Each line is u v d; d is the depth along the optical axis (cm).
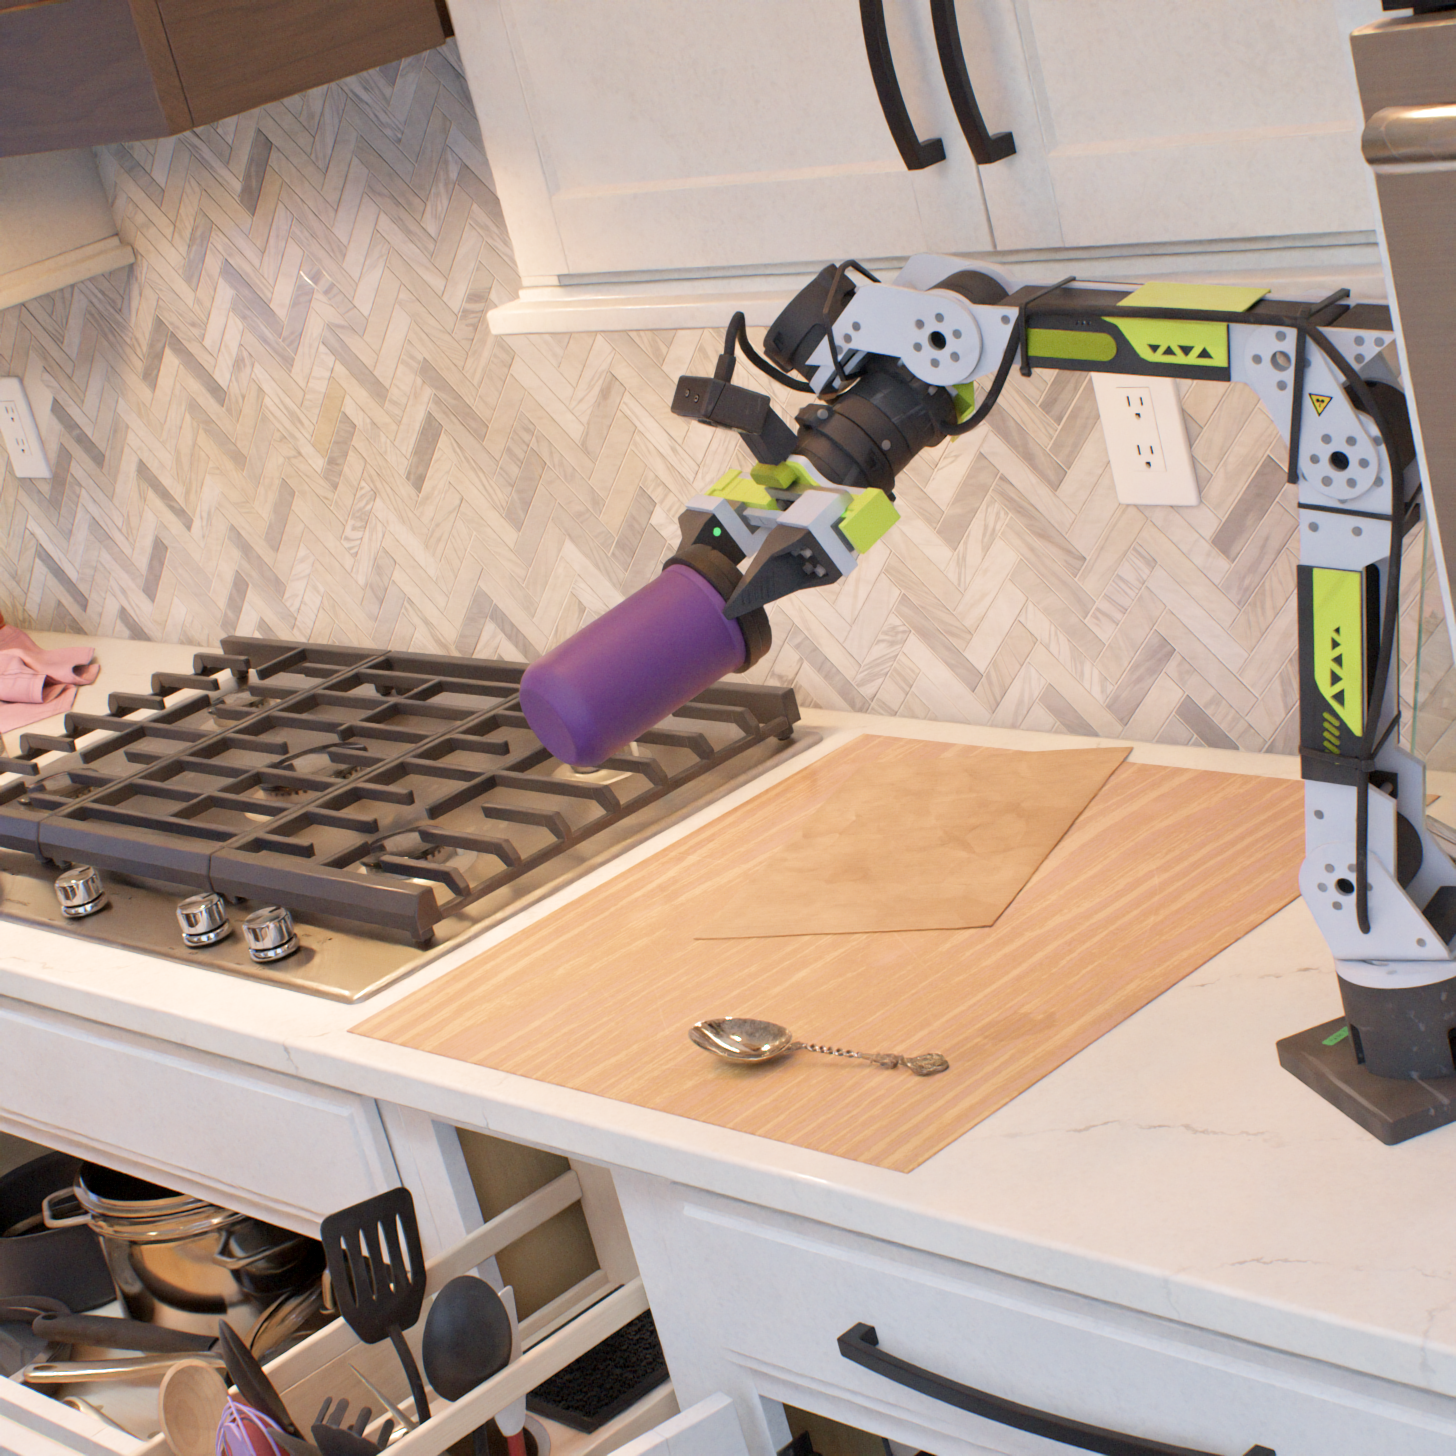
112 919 268.8
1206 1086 190.6
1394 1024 180.7
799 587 177.8
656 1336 233.9
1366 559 171.6
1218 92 178.5
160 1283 274.8
